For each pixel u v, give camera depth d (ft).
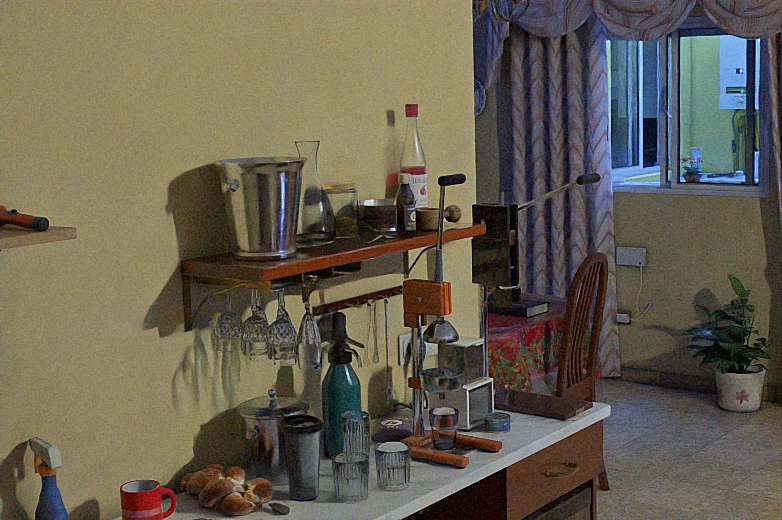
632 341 22.567
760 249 20.808
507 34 22.327
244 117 9.060
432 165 10.993
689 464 17.796
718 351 20.417
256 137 9.176
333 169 9.908
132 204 8.267
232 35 8.903
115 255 8.180
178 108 8.536
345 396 9.312
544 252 23.216
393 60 10.437
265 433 8.725
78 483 8.058
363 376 10.405
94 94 7.948
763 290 20.874
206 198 8.810
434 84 10.933
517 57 22.841
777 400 20.940
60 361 7.877
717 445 18.650
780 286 20.677
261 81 9.176
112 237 8.149
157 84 8.369
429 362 11.165
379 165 10.382
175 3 8.446
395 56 10.455
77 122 7.855
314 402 9.918
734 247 21.093
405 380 10.889
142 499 7.861
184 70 8.556
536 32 21.933
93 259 8.035
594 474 10.693
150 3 8.268
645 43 26.377
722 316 20.640
